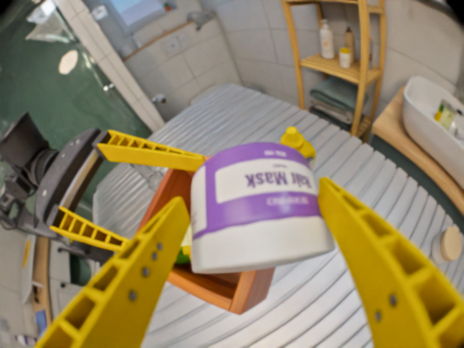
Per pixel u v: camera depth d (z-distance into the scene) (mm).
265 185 76
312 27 632
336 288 263
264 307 294
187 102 1623
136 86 704
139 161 156
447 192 210
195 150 624
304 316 257
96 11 645
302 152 279
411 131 290
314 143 464
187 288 177
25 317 279
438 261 156
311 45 748
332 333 216
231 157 88
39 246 647
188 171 325
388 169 337
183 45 1198
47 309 358
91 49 450
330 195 63
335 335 209
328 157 425
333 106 724
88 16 322
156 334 313
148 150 139
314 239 65
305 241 64
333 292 261
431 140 226
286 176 79
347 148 416
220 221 75
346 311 228
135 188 645
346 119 700
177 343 290
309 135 486
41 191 109
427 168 266
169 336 304
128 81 664
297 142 271
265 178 78
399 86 458
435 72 221
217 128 652
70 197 129
